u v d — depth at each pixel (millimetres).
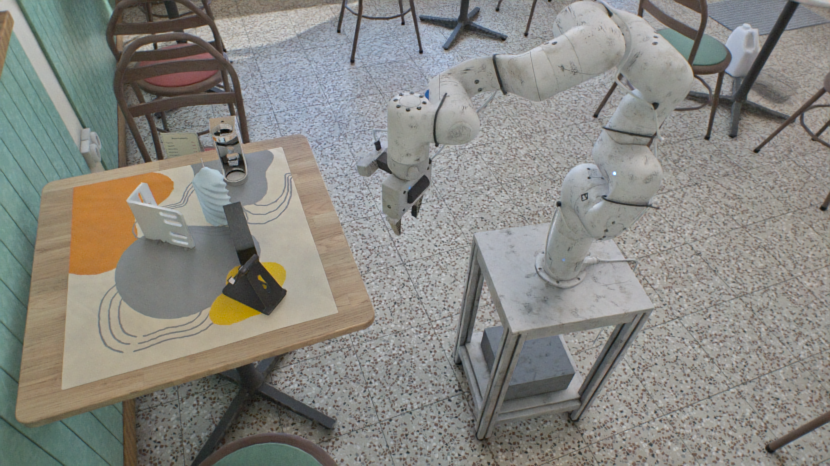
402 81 3079
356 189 2458
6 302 1106
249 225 1281
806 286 2159
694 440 1719
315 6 3676
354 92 2988
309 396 1778
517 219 2361
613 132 1014
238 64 3146
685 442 1714
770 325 2026
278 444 1207
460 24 3444
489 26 3561
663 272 2184
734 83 3122
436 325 1980
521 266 1337
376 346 1912
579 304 1265
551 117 2887
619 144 1007
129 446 1586
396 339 1934
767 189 2548
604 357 1474
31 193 1370
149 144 2628
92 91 2252
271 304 1109
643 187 984
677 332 1992
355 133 2739
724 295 2115
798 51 3465
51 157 1577
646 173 968
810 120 2945
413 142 894
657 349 1940
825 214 2445
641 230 2340
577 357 1908
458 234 2290
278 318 1109
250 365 1645
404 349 1908
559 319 1235
